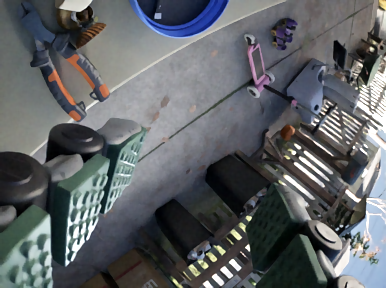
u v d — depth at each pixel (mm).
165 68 1286
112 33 292
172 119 1567
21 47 214
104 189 64
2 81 219
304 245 50
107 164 52
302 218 62
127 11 284
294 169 2560
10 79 226
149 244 1996
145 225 2128
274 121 2664
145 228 2161
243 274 2226
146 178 1745
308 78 2295
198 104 1647
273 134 2865
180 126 1660
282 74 2175
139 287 1969
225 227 2574
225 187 2086
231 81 1730
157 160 1710
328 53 2721
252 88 1835
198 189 2379
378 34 4213
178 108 1544
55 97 271
